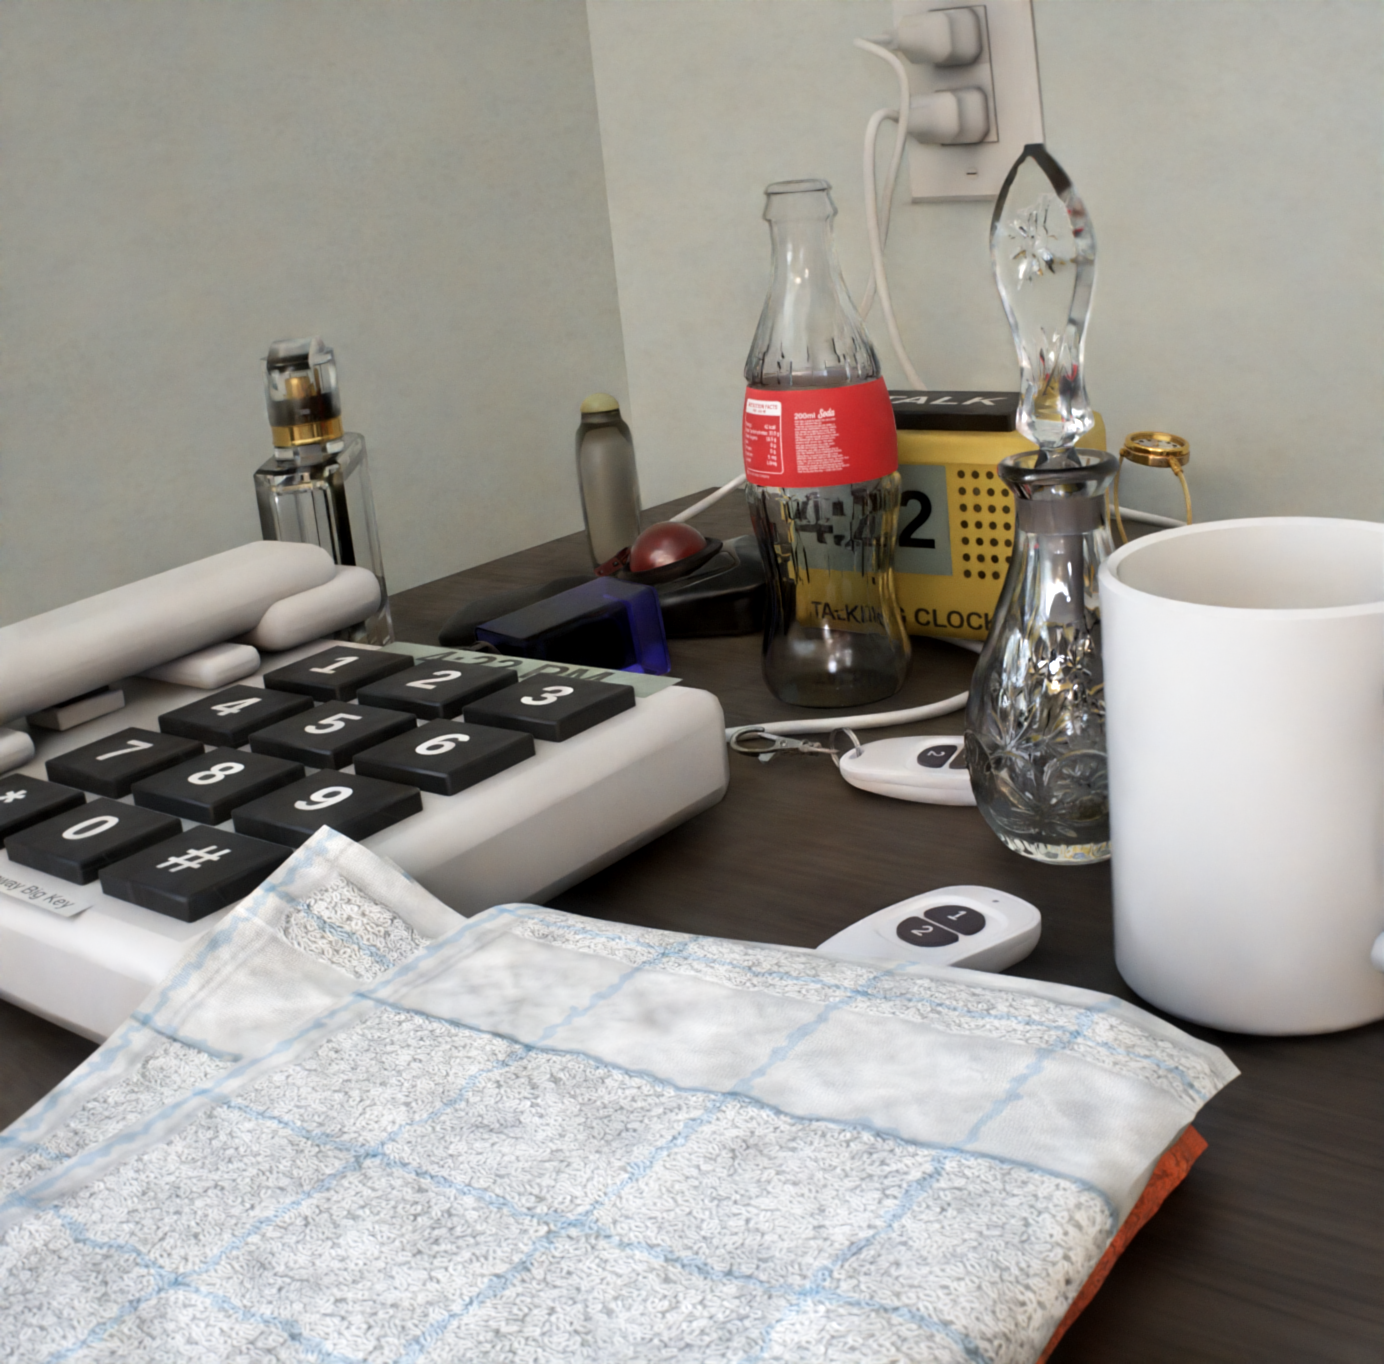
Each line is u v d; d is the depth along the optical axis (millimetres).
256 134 838
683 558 721
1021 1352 248
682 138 971
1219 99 761
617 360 1043
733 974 365
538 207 982
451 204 936
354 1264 276
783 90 918
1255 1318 283
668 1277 267
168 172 804
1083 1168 283
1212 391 809
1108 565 386
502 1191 294
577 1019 352
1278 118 745
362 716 506
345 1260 277
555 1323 258
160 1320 263
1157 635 359
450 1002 364
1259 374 790
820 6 886
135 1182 304
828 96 900
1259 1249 302
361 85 880
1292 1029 366
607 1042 342
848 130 899
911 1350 240
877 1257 263
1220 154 769
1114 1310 292
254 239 846
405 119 904
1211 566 414
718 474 1026
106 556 808
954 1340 243
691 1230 278
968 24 815
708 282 990
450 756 466
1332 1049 364
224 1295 269
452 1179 299
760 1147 300
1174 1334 283
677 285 1005
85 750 502
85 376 787
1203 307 799
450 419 955
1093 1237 269
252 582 586
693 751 510
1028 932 416
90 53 762
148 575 827
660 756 498
